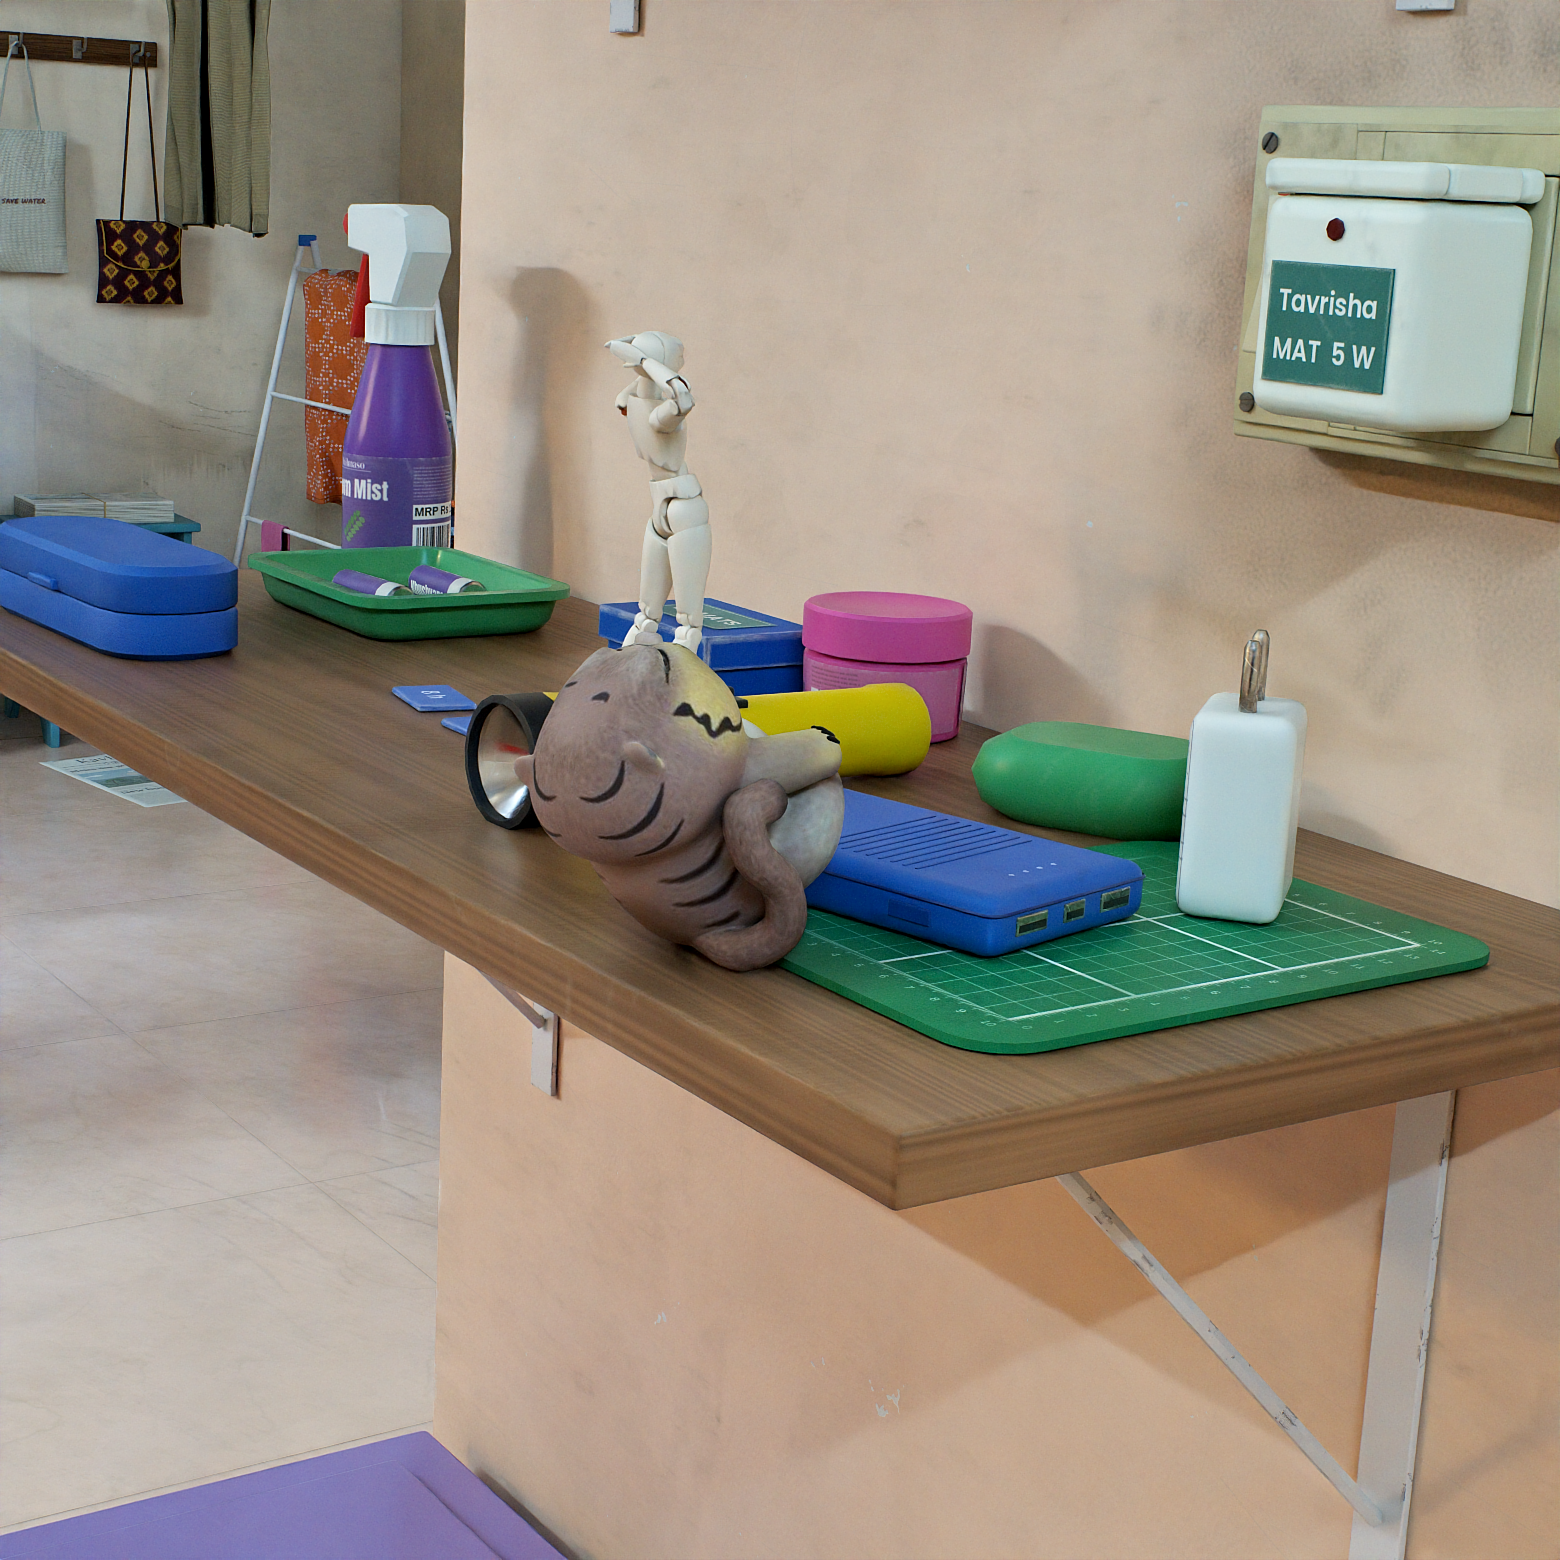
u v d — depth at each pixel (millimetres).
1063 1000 631
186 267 5590
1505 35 742
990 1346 991
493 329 1247
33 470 5500
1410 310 681
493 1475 1349
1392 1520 821
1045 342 916
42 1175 3106
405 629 1061
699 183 1089
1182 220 855
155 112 5483
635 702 620
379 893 747
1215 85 837
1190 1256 894
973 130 939
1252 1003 638
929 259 966
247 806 822
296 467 5826
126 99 5444
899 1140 548
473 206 1253
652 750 617
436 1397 1398
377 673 1000
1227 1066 600
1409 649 790
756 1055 591
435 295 1193
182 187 5337
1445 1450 805
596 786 618
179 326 5609
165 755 876
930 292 967
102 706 923
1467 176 678
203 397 5672
